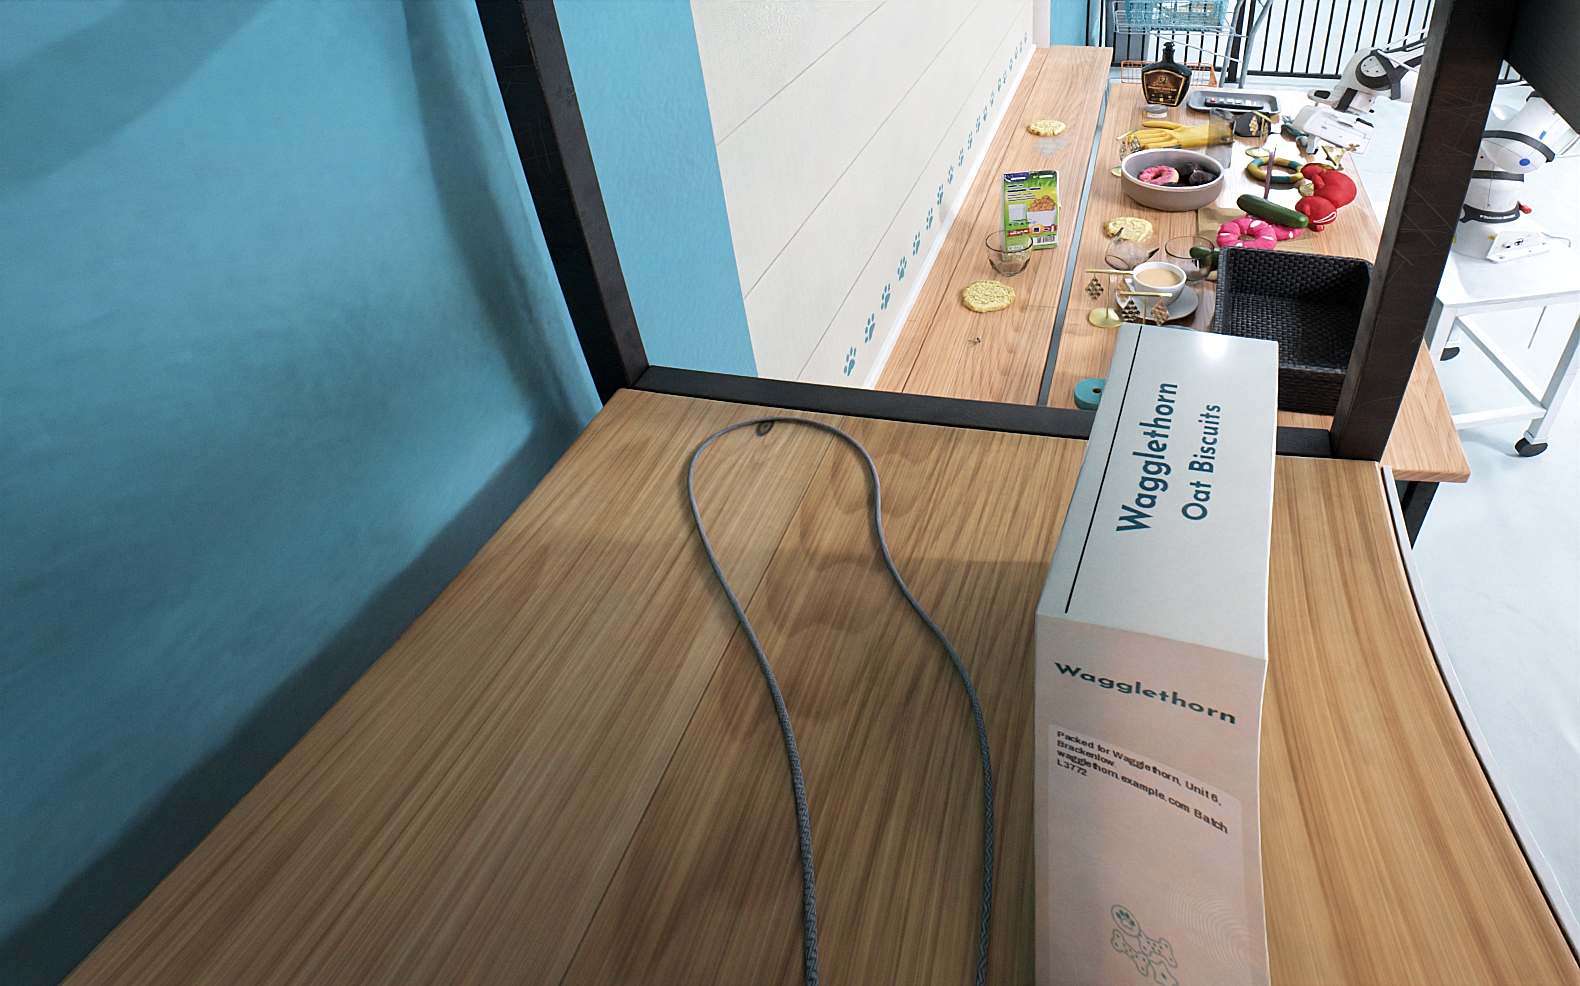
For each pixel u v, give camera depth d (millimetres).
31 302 298
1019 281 1713
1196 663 217
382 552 430
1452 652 1652
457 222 466
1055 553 242
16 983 390
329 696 433
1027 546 431
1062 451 496
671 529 436
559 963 321
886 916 316
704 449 494
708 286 756
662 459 485
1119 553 242
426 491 447
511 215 509
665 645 378
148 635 361
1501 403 2295
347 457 401
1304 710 356
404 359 429
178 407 337
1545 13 339
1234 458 277
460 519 472
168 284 324
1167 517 254
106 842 387
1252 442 284
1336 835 331
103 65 300
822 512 451
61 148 295
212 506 358
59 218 297
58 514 324
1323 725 352
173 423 337
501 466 501
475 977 323
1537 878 337
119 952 348
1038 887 268
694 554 422
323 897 342
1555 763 1550
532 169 476
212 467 352
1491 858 335
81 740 363
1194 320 1591
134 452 331
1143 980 264
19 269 294
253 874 350
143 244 316
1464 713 362
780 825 330
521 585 406
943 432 511
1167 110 2456
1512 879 333
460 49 462
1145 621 220
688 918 321
